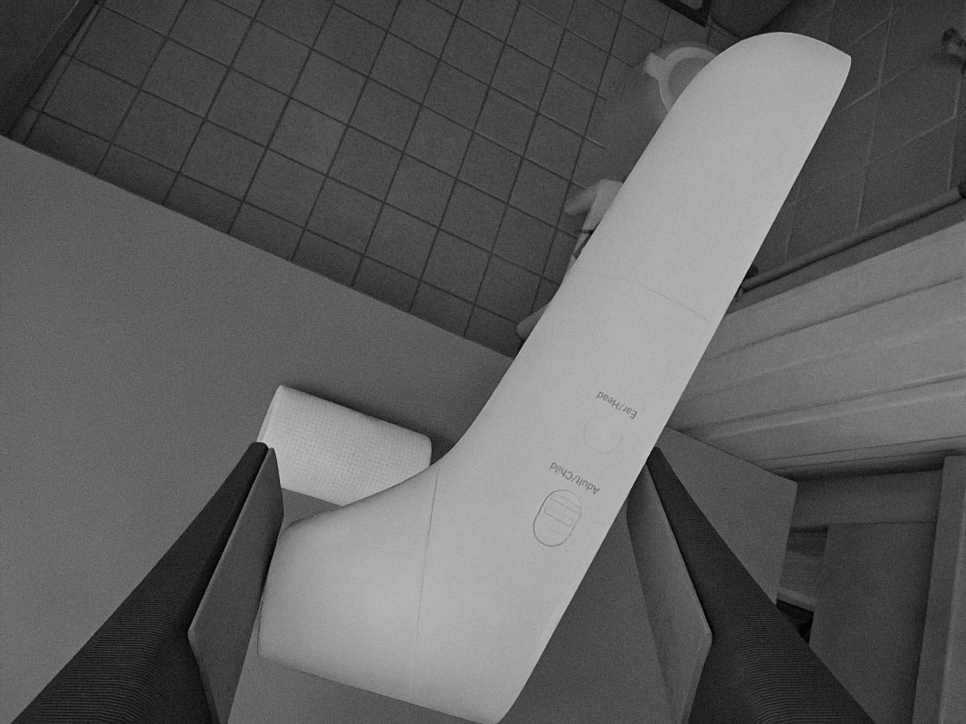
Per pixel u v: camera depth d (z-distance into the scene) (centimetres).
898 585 54.6
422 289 127.4
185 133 117.4
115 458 34.2
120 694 8.4
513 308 133.0
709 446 46.1
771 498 47.2
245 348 37.1
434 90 134.9
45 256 34.6
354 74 129.8
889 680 52.4
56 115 110.9
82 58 113.7
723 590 10.1
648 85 135.5
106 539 33.5
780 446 61.3
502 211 135.6
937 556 50.4
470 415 40.8
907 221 99.6
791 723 8.2
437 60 136.3
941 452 55.7
